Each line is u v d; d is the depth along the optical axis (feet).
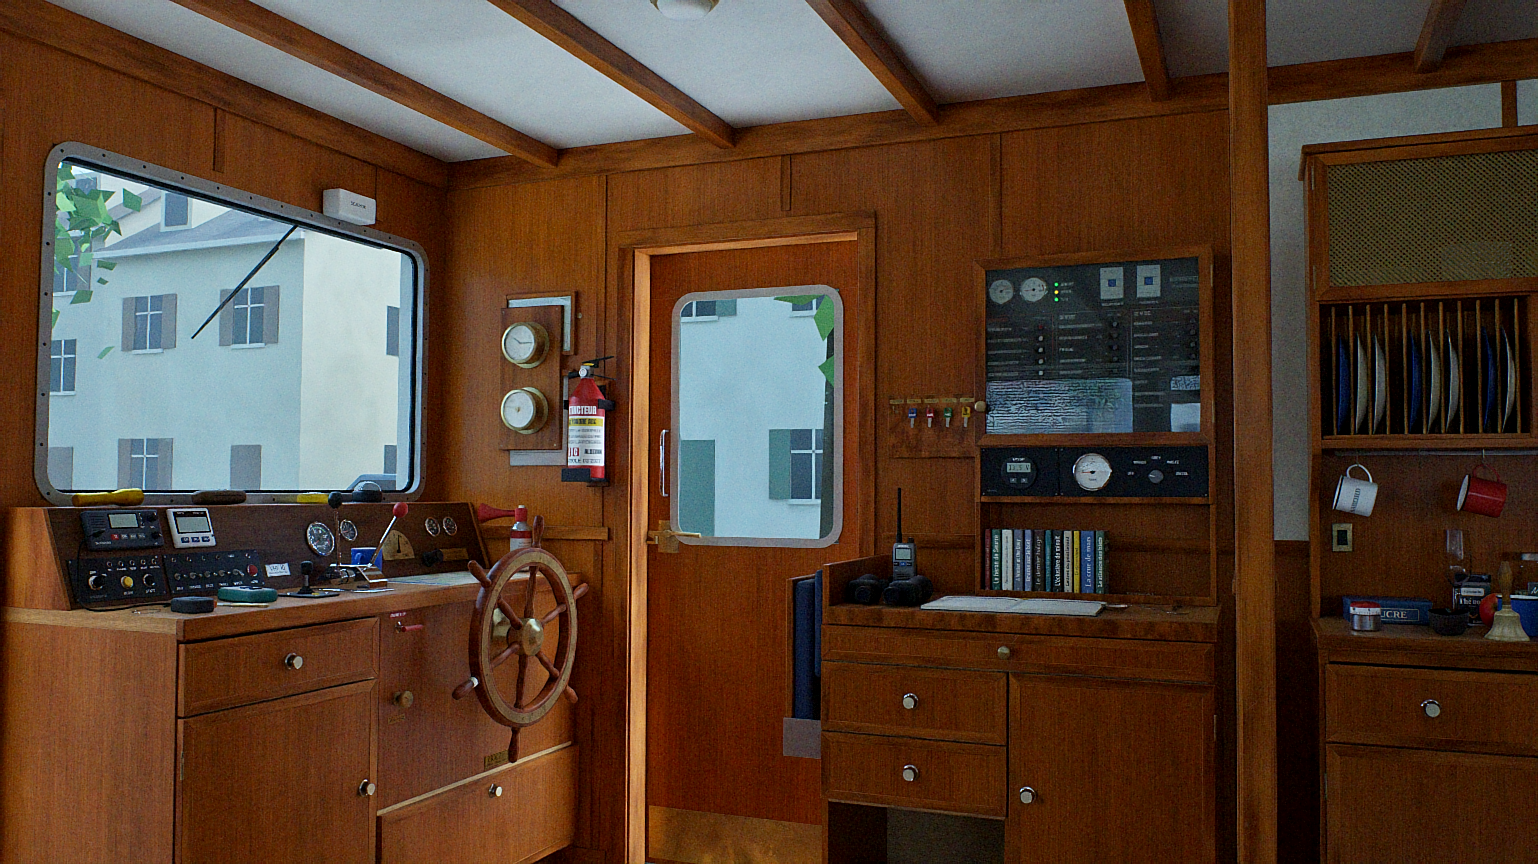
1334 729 8.223
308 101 10.994
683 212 12.025
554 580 11.267
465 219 13.023
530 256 12.687
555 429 12.385
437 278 12.987
